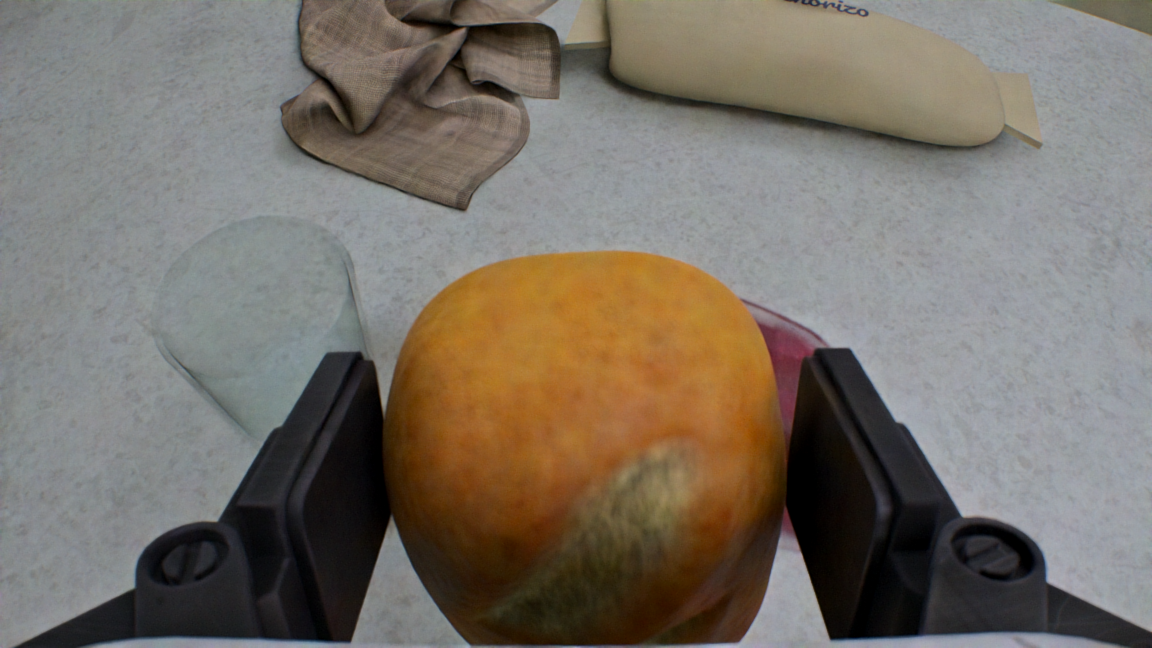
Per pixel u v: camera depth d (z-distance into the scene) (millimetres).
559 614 115
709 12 347
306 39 386
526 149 365
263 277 319
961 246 336
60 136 370
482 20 382
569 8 433
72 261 323
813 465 114
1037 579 76
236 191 348
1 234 332
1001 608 73
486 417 101
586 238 334
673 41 352
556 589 114
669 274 109
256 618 76
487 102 368
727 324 107
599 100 386
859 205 349
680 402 99
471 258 327
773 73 350
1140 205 356
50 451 271
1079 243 340
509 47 405
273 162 358
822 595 108
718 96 367
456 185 340
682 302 105
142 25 425
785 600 247
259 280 318
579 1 437
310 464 95
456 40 369
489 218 340
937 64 340
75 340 299
